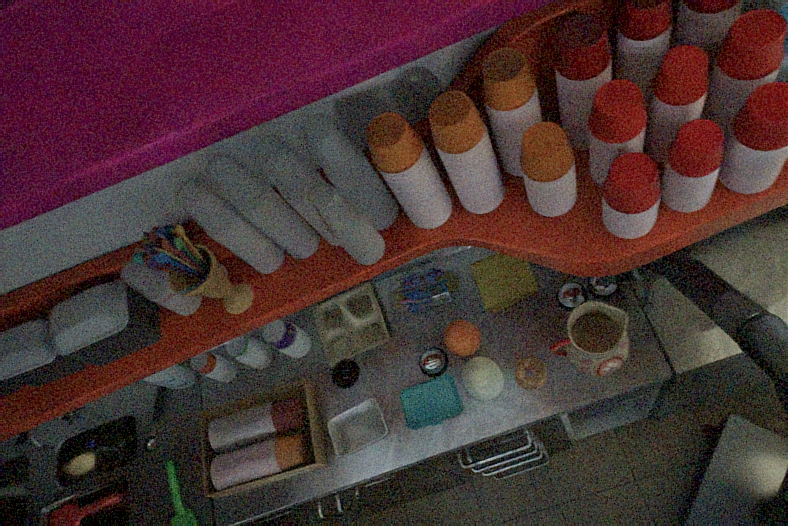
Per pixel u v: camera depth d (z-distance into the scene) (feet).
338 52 2.448
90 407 6.343
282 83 2.476
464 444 5.046
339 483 5.233
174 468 5.711
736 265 4.952
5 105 2.938
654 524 7.096
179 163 3.818
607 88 3.332
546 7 3.407
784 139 3.143
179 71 2.702
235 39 2.672
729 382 5.943
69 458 6.361
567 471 7.585
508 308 5.390
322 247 4.404
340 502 5.514
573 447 7.672
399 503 7.523
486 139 3.504
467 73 3.704
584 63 3.317
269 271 4.463
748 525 6.013
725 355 4.715
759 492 6.090
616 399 6.390
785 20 3.073
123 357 4.558
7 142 2.871
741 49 3.114
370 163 4.115
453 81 3.812
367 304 5.824
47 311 4.611
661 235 3.687
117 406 6.246
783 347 3.335
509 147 3.827
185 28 2.809
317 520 6.730
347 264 4.282
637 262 3.834
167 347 4.472
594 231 3.825
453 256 5.756
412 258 4.267
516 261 5.502
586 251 3.789
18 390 4.737
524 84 3.356
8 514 6.830
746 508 6.070
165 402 6.090
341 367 5.487
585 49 3.238
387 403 5.384
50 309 4.598
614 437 7.576
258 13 2.694
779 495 4.714
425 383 5.318
